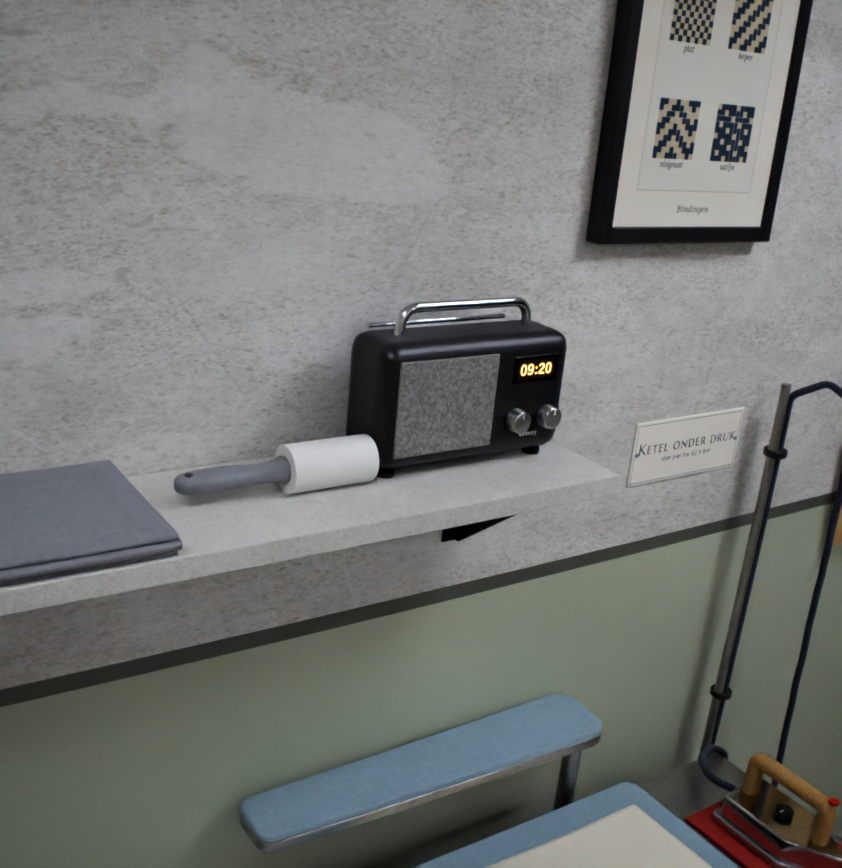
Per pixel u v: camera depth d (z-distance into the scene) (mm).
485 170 1218
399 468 1183
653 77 1284
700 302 1501
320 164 1099
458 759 1424
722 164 1403
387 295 1201
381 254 1178
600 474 1219
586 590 1576
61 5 906
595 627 1618
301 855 1432
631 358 1460
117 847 1252
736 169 1421
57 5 905
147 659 1186
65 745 1163
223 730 1281
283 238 1105
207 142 1024
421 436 1138
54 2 902
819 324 1681
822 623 2015
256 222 1081
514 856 1448
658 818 1550
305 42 1044
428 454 1156
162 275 1044
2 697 1100
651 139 1316
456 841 1610
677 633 1748
